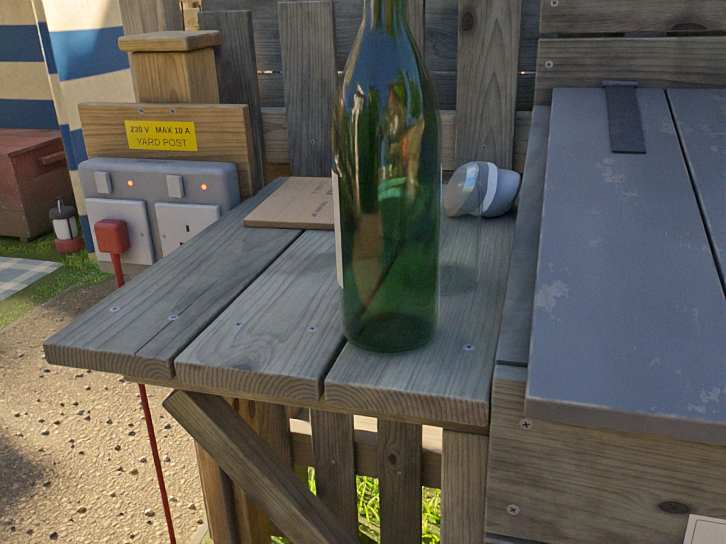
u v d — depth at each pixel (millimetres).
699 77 684
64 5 2384
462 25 789
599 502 401
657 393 337
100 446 1588
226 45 881
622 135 594
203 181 760
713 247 445
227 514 1043
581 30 697
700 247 442
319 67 858
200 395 534
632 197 505
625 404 333
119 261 811
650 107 649
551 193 521
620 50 694
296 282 563
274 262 606
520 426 395
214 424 529
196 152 794
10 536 1332
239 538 1081
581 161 564
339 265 441
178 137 792
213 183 758
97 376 1880
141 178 782
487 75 804
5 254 2797
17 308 2308
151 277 583
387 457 1090
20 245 2892
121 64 2713
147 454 1555
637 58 693
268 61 960
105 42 2599
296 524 547
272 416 1124
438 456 1080
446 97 910
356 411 478
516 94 806
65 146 2465
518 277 470
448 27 873
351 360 443
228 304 536
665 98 666
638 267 429
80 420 1688
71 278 2537
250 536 1075
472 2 776
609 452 385
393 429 1063
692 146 569
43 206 2946
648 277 420
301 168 923
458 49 802
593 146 586
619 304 400
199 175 759
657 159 555
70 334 490
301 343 466
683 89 681
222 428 532
